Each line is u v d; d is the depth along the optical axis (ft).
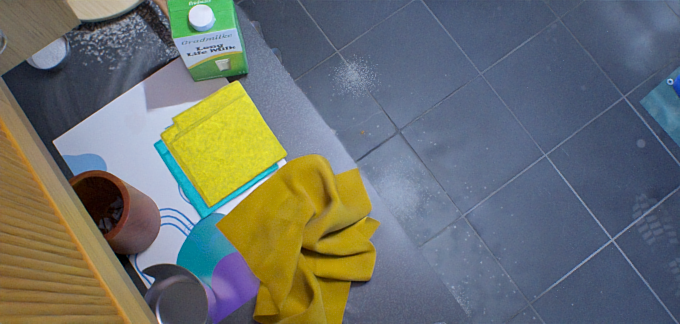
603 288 6.523
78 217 1.976
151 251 3.604
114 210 3.569
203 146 3.675
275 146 3.676
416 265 3.598
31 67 3.814
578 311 6.479
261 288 3.508
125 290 1.935
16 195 1.627
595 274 6.550
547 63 6.975
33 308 1.289
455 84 6.927
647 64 6.976
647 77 6.948
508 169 6.754
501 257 6.581
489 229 6.635
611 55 6.994
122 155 3.707
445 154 6.783
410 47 7.006
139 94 3.777
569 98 6.901
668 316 6.471
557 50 7.004
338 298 3.555
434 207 6.677
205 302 3.537
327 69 6.957
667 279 6.539
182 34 3.215
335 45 7.009
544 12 7.088
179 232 3.625
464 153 6.785
